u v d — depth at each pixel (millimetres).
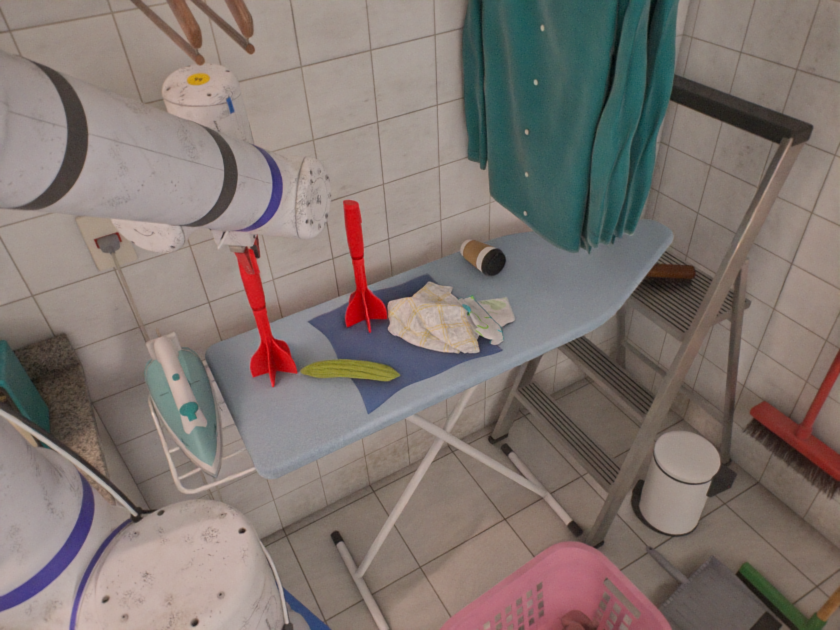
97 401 1435
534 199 1348
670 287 1694
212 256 1380
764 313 1797
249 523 674
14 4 987
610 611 1624
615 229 1223
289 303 1549
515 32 1194
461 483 2100
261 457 1126
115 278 1300
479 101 1386
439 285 1463
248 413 1206
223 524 668
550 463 2141
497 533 1958
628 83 1003
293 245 1466
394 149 1460
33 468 601
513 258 1535
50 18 1018
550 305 1395
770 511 1966
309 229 782
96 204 475
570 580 1683
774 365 1831
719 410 2083
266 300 1511
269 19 1178
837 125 1450
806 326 1697
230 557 639
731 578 1794
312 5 1202
